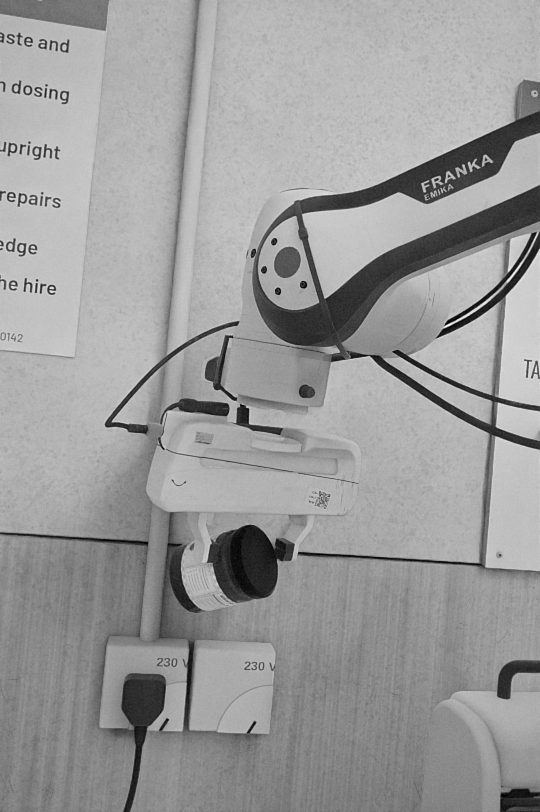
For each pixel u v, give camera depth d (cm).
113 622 75.5
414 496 80.5
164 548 74.7
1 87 75.0
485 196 41.7
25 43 75.4
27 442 74.7
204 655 73.4
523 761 54.8
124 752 75.4
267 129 79.1
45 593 74.6
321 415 79.2
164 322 77.0
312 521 66.0
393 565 80.0
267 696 74.2
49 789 74.2
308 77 79.9
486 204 41.7
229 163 78.4
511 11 83.5
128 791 75.3
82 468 75.4
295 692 78.1
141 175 77.0
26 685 74.1
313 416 79.1
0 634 73.9
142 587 76.0
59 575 74.8
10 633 74.0
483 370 82.0
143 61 77.3
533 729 56.2
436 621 80.5
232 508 60.1
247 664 74.0
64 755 74.5
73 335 75.4
